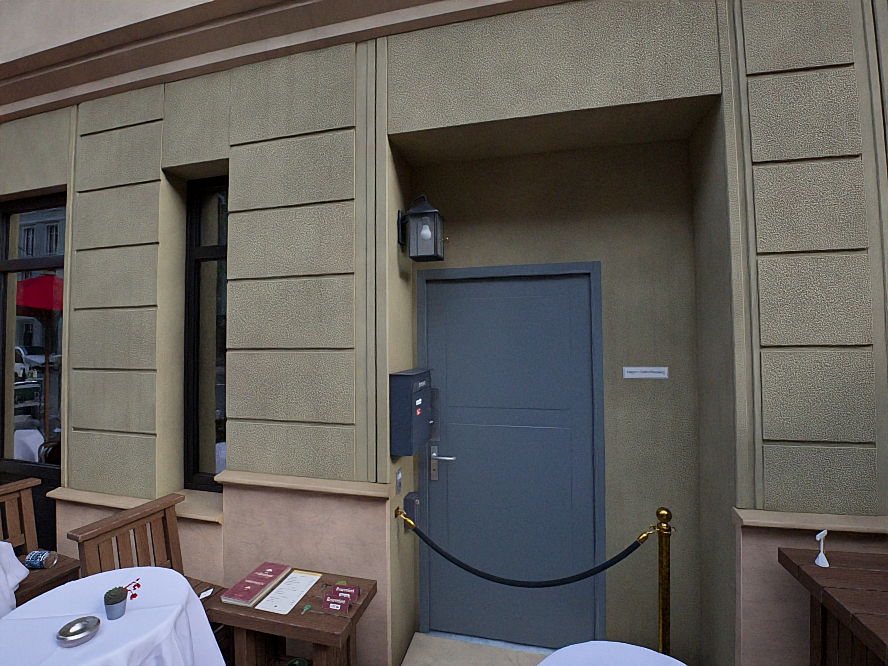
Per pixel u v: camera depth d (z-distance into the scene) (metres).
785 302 1.586
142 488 2.307
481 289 2.307
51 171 2.574
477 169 2.309
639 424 2.068
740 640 1.561
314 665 1.570
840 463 1.523
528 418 2.224
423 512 2.321
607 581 2.078
